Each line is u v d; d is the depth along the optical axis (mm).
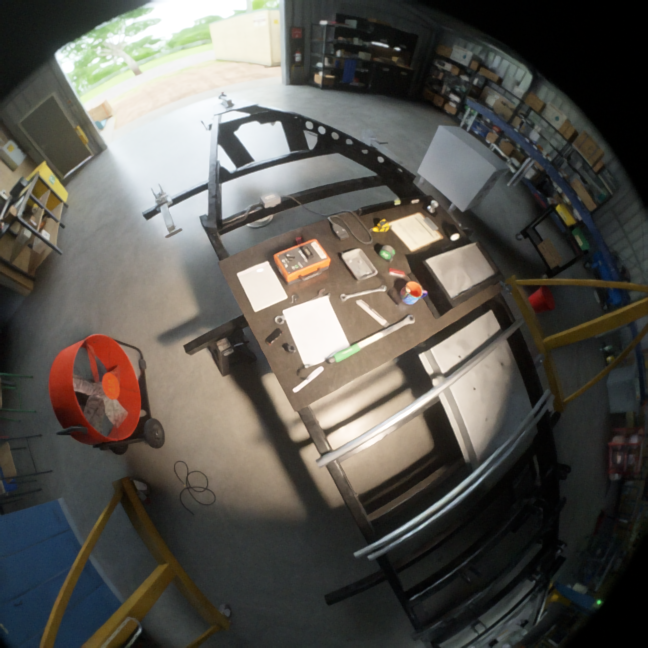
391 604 1310
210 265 1774
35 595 464
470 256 1057
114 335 1702
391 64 1672
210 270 1767
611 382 1397
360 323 1081
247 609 1336
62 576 870
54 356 1690
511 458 1002
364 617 1294
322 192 1393
